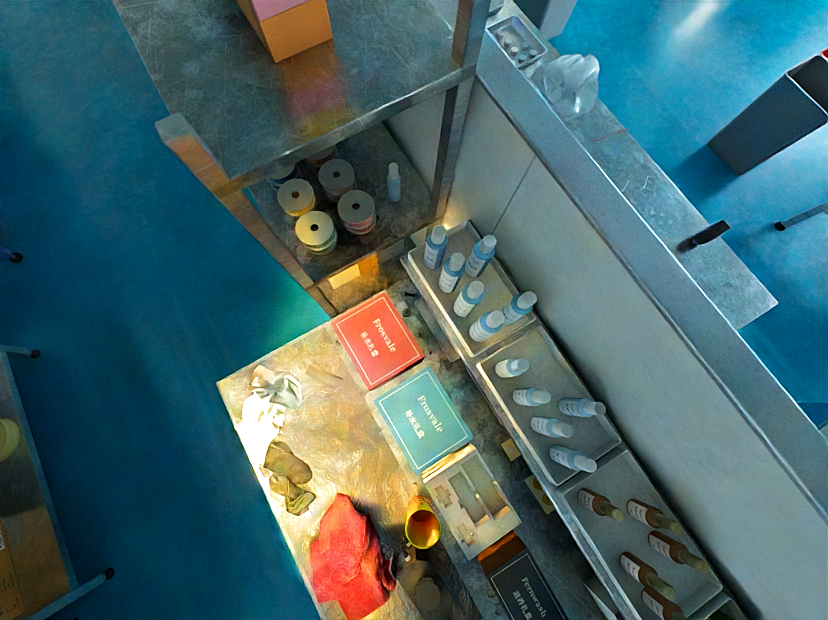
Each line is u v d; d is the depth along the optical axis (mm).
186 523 1524
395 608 795
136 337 1724
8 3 2253
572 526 614
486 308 707
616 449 638
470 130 590
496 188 611
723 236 1869
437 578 704
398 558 800
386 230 840
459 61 454
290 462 861
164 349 1710
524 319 702
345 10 482
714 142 1969
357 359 804
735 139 1872
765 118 1716
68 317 1747
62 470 1575
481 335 628
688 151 1998
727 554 554
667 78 2125
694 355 403
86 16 2228
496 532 743
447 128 571
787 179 1956
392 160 887
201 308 1761
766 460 395
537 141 464
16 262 1812
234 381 917
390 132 942
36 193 1917
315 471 864
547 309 669
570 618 792
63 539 1370
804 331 1744
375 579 774
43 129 2019
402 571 711
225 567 1484
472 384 919
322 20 443
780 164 1979
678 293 413
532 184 516
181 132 338
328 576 793
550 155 459
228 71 456
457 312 688
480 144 585
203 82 451
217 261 1823
